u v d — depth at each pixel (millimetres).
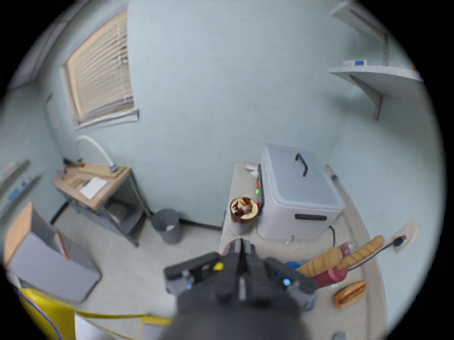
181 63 479
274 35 312
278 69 424
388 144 204
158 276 982
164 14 273
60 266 421
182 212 1313
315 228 335
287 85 464
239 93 547
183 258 1149
